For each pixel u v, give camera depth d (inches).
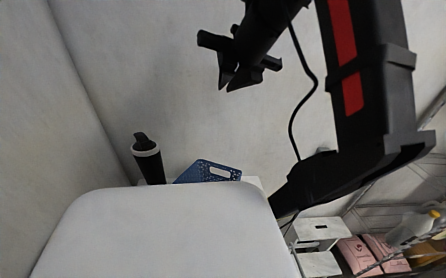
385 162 5.11
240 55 9.85
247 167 33.43
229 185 8.56
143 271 5.57
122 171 30.06
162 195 7.83
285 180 37.29
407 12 17.32
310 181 7.61
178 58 19.40
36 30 13.29
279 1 7.05
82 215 6.84
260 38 8.69
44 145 14.79
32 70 13.31
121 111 23.09
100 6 15.08
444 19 17.68
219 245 6.36
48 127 15.20
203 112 24.61
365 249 52.43
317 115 26.67
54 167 15.88
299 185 8.32
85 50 17.54
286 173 35.73
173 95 22.42
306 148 31.39
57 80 16.10
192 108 24.01
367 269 41.62
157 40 17.87
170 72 20.38
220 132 27.30
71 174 18.09
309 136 29.50
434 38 19.31
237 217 7.27
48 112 15.17
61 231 6.30
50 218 15.25
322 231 43.09
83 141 20.14
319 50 20.07
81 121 19.81
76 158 18.91
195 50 19.00
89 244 6.04
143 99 22.32
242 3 16.31
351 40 5.01
